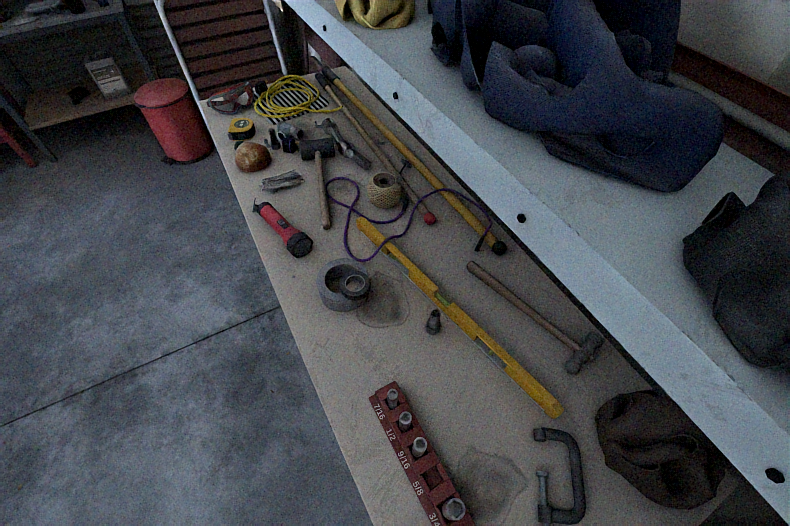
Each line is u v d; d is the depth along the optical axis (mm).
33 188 2113
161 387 1431
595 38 345
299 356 1523
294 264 856
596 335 723
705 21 450
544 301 807
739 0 414
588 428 648
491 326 768
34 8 1814
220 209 2028
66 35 2249
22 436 1302
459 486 591
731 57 441
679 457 538
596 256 345
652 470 520
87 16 1840
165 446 1302
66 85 2357
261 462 1281
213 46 1540
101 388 1420
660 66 422
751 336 278
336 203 980
